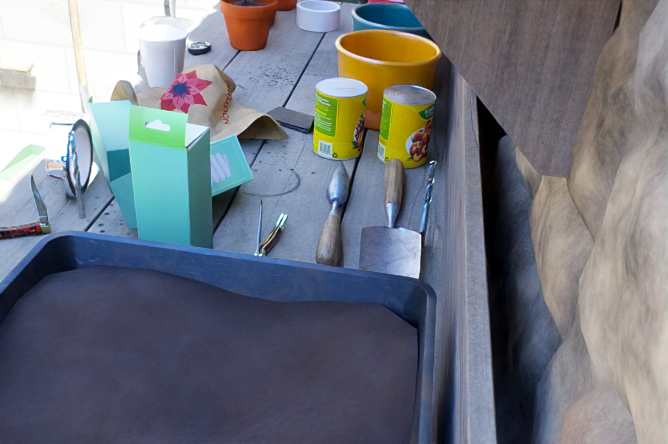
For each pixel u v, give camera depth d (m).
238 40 1.457
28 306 0.577
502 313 0.742
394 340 0.583
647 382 0.297
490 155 1.082
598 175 0.426
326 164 1.055
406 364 0.555
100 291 0.607
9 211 0.889
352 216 0.932
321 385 0.564
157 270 0.643
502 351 0.728
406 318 0.626
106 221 0.884
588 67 0.449
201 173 0.753
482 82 0.464
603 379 0.373
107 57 2.795
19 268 0.592
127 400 0.521
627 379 0.326
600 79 0.439
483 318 0.510
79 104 2.919
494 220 0.812
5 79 2.780
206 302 0.625
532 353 0.552
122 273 0.635
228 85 1.185
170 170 0.723
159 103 1.102
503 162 0.819
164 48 1.210
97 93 2.881
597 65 0.444
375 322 0.601
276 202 0.950
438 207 0.966
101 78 2.845
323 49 1.513
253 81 1.326
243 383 0.569
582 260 0.465
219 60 1.413
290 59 1.444
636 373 0.309
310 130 1.137
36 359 0.545
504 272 0.689
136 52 2.766
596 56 0.444
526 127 0.475
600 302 0.375
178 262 0.636
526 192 0.735
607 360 0.363
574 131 0.471
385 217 0.935
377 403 0.531
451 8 0.443
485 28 0.446
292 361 0.587
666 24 0.334
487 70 0.459
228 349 0.593
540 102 0.465
